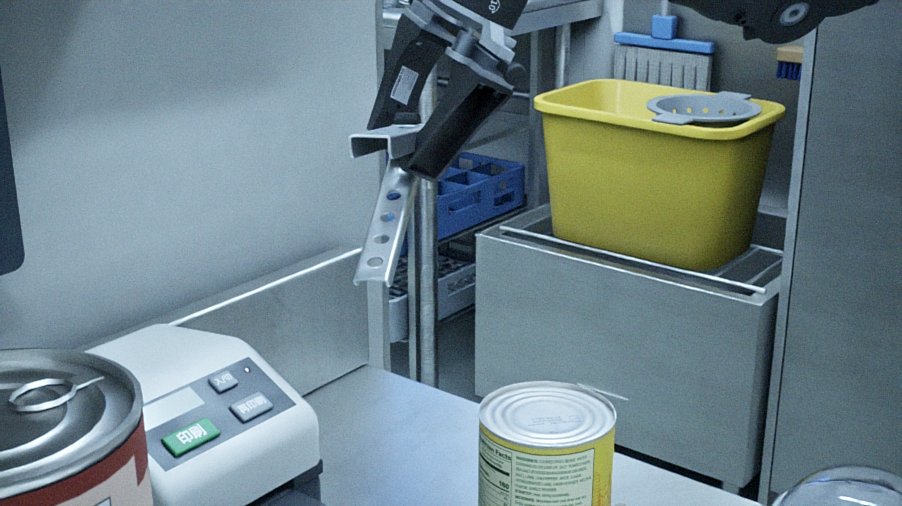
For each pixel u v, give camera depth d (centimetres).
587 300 217.8
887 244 184.3
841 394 196.3
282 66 84.2
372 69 92.0
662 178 205.4
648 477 77.6
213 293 83.6
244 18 80.4
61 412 38.0
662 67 250.6
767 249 220.3
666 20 246.6
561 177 219.2
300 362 87.5
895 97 177.3
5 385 39.7
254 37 81.5
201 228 81.4
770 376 206.7
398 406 87.2
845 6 84.3
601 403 65.9
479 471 65.0
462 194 256.7
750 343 198.8
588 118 209.1
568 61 262.8
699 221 204.3
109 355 66.8
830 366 196.2
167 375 63.2
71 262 73.4
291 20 84.0
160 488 57.4
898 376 189.1
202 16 77.5
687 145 200.0
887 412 192.0
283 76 84.5
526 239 238.5
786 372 201.6
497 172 293.4
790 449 205.3
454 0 71.9
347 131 91.2
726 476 209.2
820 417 199.9
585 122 211.4
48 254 71.9
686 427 211.7
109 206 74.8
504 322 232.0
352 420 85.2
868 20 176.7
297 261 89.8
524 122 273.1
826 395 198.1
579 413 64.8
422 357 246.3
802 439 203.2
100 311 76.0
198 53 77.9
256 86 82.7
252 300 82.1
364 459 79.9
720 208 203.5
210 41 78.5
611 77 265.5
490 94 71.4
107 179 74.2
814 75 184.3
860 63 179.2
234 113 81.6
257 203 85.2
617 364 217.5
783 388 202.9
